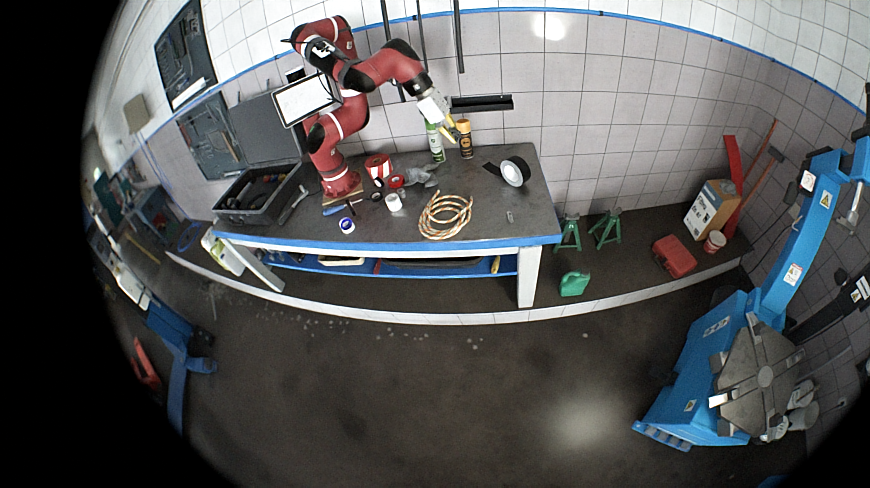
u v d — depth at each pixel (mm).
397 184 1044
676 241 1402
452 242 811
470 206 946
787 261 616
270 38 782
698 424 387
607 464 545
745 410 289
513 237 819
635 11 899
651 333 1163
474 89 1126
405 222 881
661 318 1230
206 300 1007
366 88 542
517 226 858
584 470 540
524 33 972
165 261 1066
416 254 864
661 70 1090
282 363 886
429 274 1153
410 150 1310
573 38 993
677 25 897
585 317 1323
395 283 1337
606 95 1181
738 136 1389
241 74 817
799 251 578
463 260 1220
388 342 1189
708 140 1399
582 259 1456
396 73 597
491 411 884
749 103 1206
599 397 900
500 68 1070
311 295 1192
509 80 1110
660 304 1312
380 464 525
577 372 1044
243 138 1000
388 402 872
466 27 938
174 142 925
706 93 1171
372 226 862
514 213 909
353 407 797
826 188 505
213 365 535
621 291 1246
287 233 806
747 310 702
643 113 1254
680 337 1091
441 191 1022
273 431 431
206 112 888
